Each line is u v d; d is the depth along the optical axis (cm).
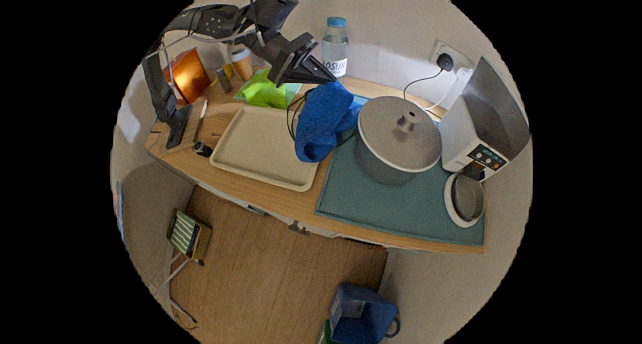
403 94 47.8
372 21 32.5
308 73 26.6
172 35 34.6
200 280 88.8
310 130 35.3
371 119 30.0
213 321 71.8
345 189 35.3
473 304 18.0
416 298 51.4
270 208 33.5
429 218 32.2
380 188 35.4
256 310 84.1
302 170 36.9
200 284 87.2
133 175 54.4
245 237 108.3
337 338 52.3
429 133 29.3
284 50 20.0
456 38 24.2
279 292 92.2
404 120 27.4
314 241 108.9
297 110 45.1
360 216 32.8
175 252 95.7
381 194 34.8
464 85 36.8
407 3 22.5
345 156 38.7
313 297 91.5
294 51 20.8
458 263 38.4
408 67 42.2
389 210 33.3
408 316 47.9
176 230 90.6
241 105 46.6
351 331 62.1
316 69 27.4
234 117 41.6
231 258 100.6
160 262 75.6
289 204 34.0
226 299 85.1
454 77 36.7
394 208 33.5
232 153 38.7
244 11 16.2
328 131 34.9
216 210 115.7
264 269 99.0
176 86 37.8
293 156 38.3
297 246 107.2
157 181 79.7
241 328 74.0
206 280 89.9
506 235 20.3
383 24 32.2
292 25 39.4
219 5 13.7
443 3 14.5
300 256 104.2
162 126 45.1
